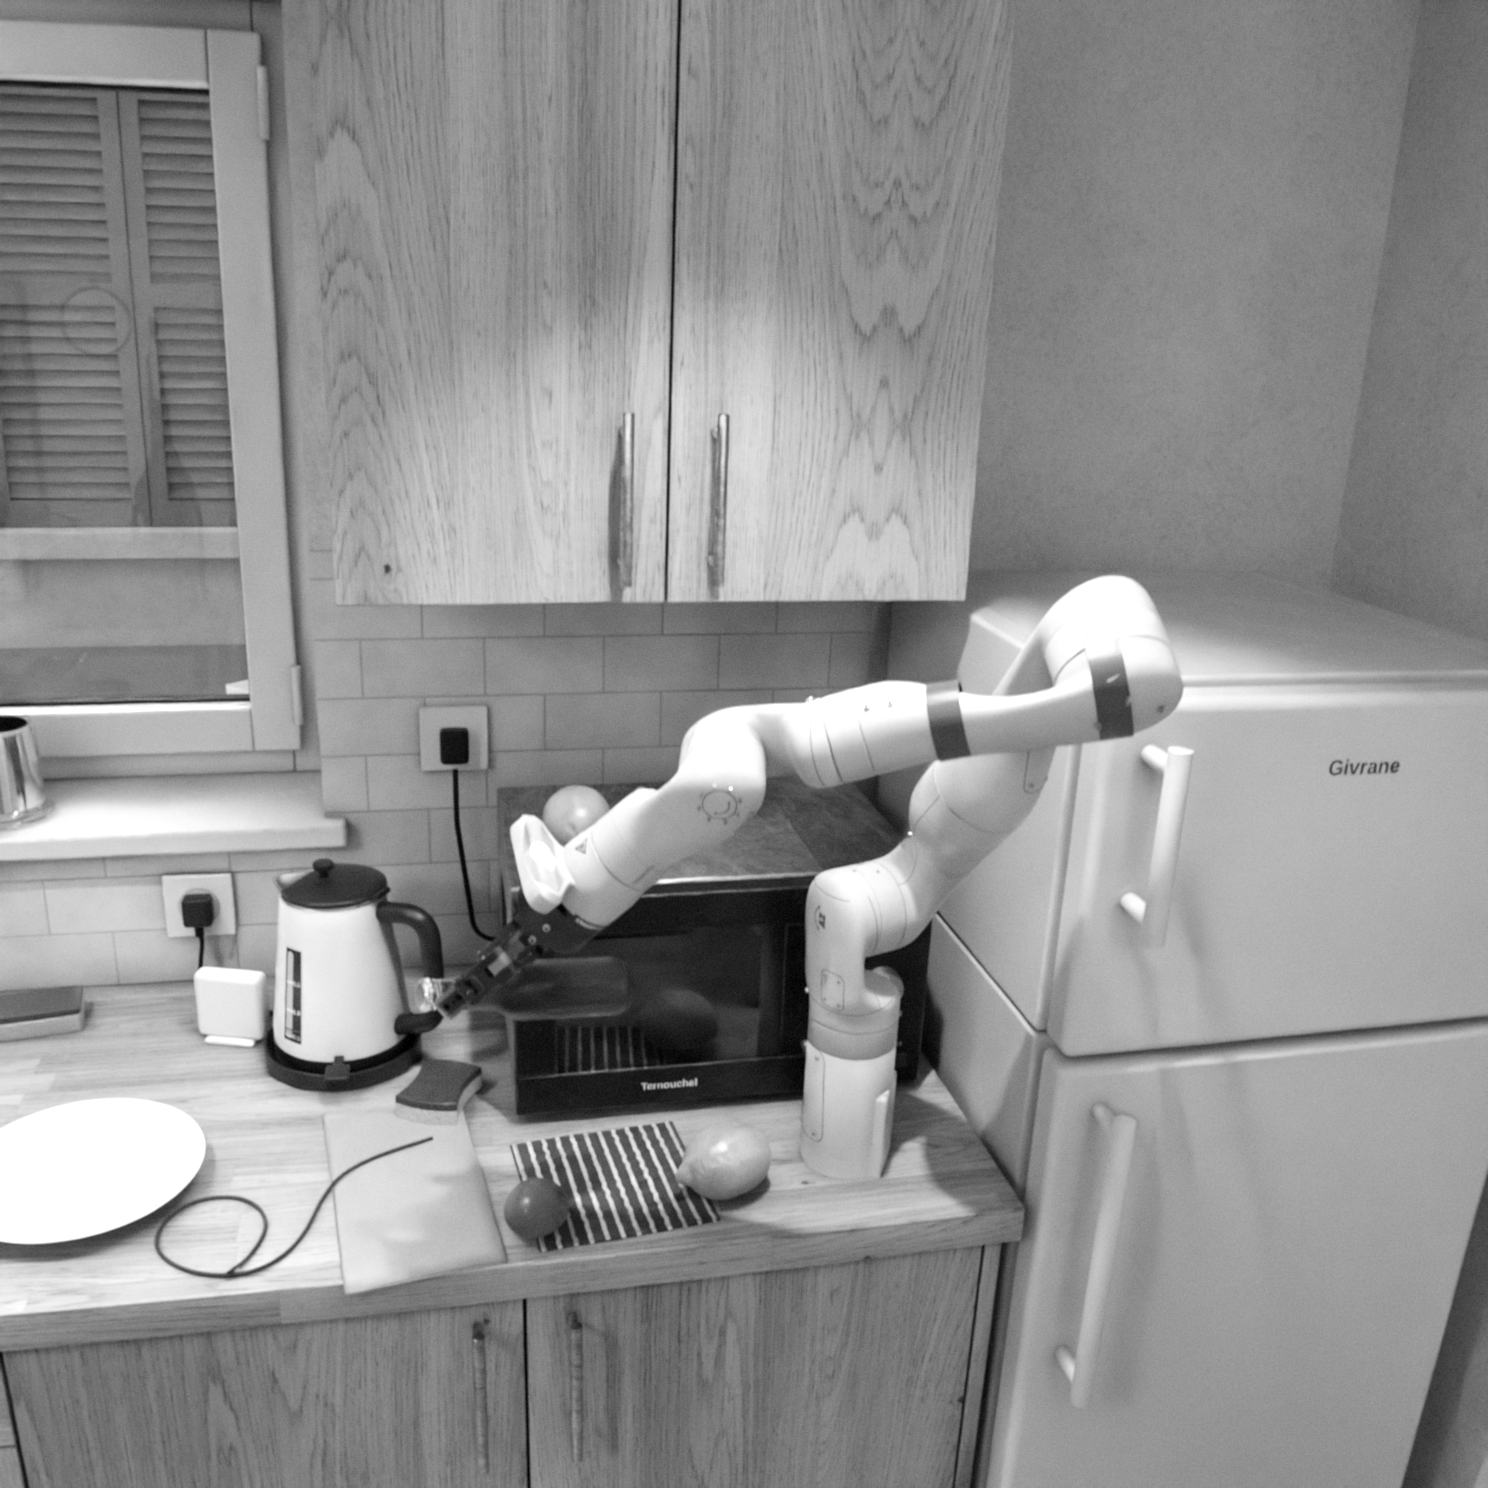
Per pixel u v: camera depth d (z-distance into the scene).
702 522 1.366
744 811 1.043
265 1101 1.478
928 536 1.423
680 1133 1.455
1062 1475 1.473
